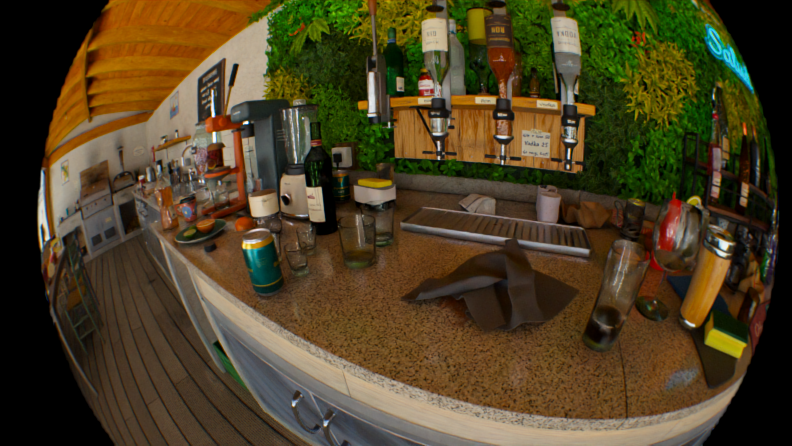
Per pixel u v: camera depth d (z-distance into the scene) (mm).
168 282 1938
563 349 309
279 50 1197
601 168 806
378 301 452
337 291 478
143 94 2345
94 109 1642
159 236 748
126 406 512
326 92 1162
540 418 218
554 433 253
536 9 684
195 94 1863
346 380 402
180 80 2481
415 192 1124
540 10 699
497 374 290
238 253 614
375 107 749
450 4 791
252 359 629
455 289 447
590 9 601
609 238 635
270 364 560
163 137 2164
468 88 916
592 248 589
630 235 600
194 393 925
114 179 2529
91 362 532
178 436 597
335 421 519
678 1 290
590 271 491
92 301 930
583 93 732
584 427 195
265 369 601
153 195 1679
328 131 1231
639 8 430
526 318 358
